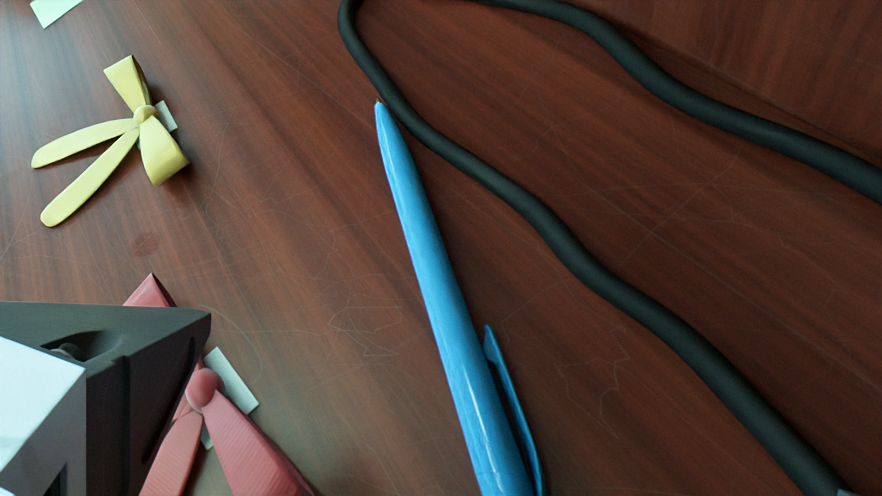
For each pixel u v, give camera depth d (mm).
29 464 61
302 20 267
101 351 91
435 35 222
